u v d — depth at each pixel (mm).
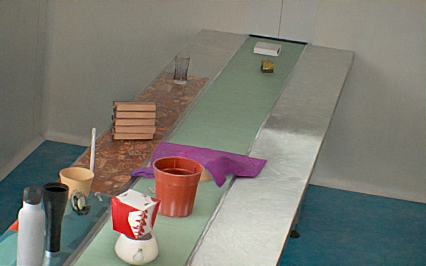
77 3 6154
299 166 4236
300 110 4876
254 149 4361
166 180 3621
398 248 5484
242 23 6003
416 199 6095
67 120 6388
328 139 6111
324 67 5560
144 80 6218
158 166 3714
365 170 6124
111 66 6231
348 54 5841
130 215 3283
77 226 3541
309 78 5352
